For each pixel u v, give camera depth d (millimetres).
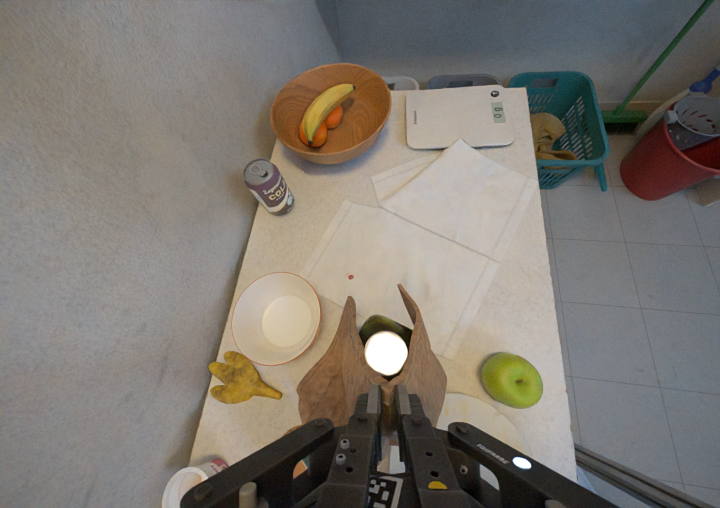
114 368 323
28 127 234
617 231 1220
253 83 574
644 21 1088
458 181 545
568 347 1083
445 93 612
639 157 1200
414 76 1406
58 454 273
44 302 253
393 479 85
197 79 419
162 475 407
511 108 598
